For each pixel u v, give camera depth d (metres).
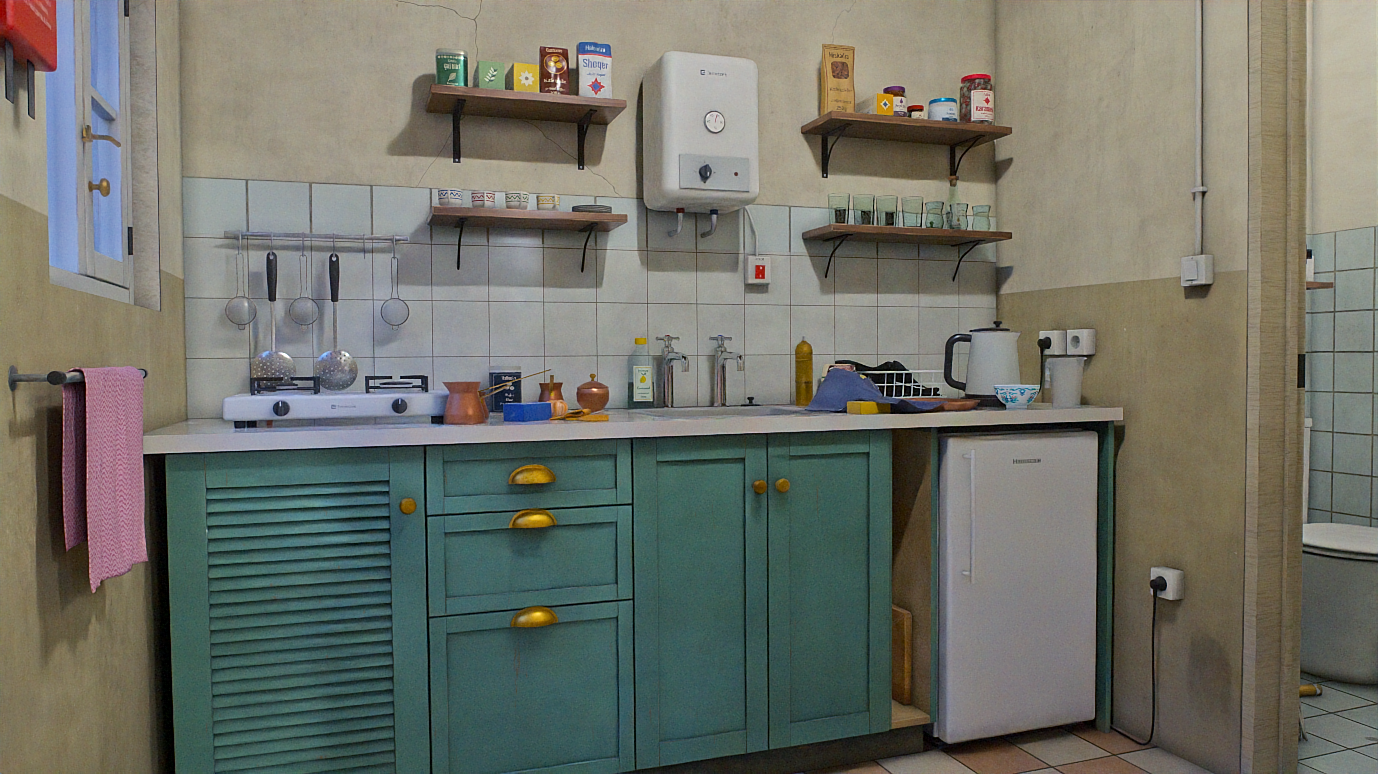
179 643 1.846
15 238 1.181
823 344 2.923
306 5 2.419
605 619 2.136
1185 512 2.418
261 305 2.402
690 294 2.777
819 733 2.312
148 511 1.905
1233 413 2.278
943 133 2.890
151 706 1.883
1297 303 2.229
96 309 1.544
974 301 3.098
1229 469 2.292
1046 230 2.892
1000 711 2.491
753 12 2.822
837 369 2.541
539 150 2.624
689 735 2.210
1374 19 3.347
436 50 2.411
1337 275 3.499
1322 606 2.987
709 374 2.803
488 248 2.584
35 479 1.244
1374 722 2.646
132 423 1.492
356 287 2.475
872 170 2.968
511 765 2.075
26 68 1.214
